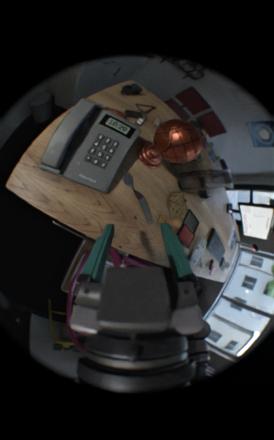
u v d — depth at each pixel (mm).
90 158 223
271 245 852
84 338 908
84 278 83
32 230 857
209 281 1470
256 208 464
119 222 326
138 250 371
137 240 364
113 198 307
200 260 607
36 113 428
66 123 140
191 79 476
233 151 1327
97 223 295
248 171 1431
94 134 203
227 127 982
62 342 485
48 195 221
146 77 678
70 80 256
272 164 815
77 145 200
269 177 1057
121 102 251
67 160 206
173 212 416
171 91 852
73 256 1027
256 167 1195
